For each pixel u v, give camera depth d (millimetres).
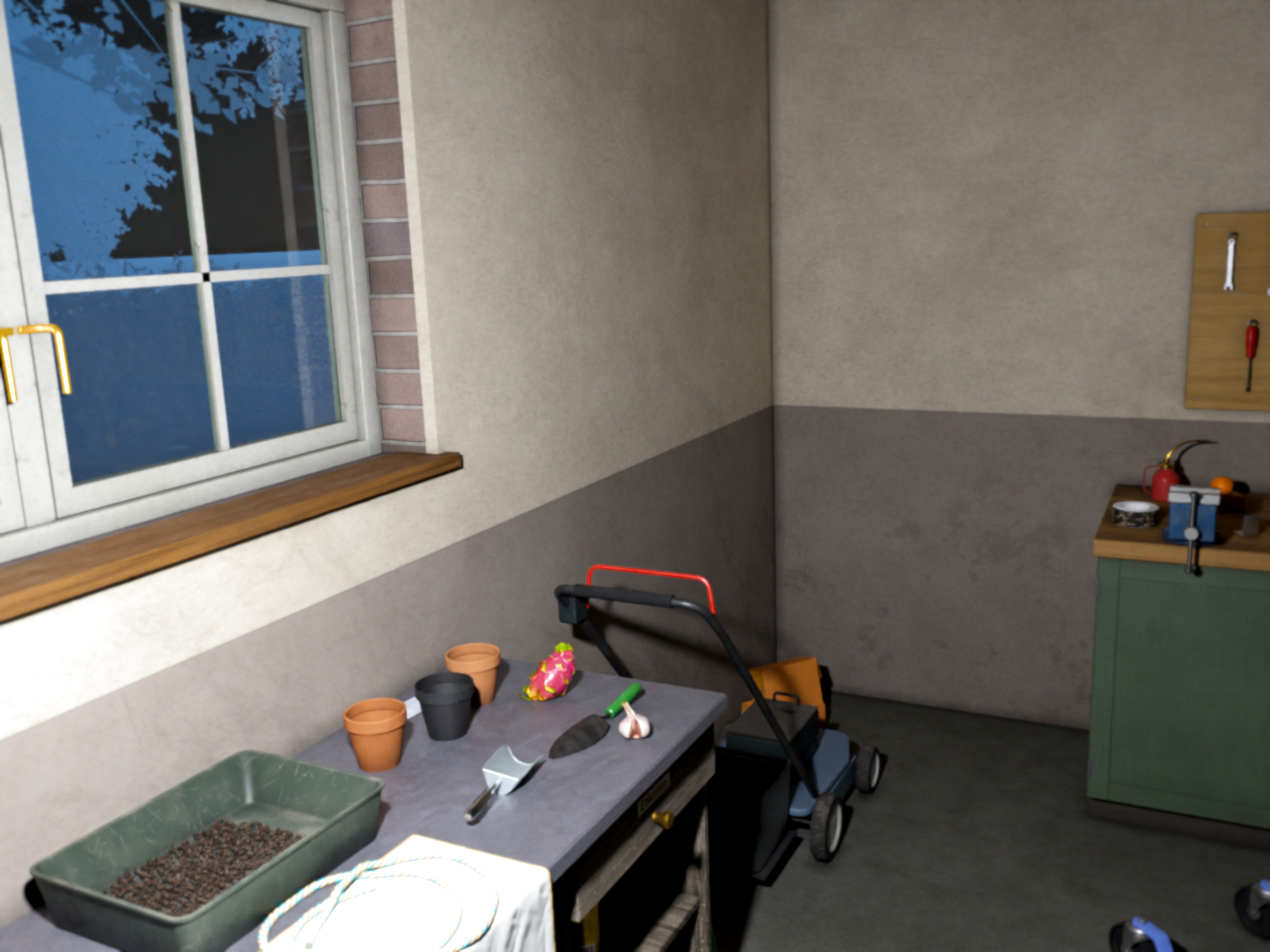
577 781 1936
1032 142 3655
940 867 3146
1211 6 3361
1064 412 3777
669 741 2075
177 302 11112
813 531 4265
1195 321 3530
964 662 4103
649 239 3239
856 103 3880
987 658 4062
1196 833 3245
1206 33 3380
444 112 2361
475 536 2552
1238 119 3388
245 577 1947
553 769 1983
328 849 1665
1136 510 3214
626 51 3049
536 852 1719
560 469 2872
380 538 2260
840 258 4013
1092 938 2813
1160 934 2585
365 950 1495
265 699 2004
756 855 2989
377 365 2439
